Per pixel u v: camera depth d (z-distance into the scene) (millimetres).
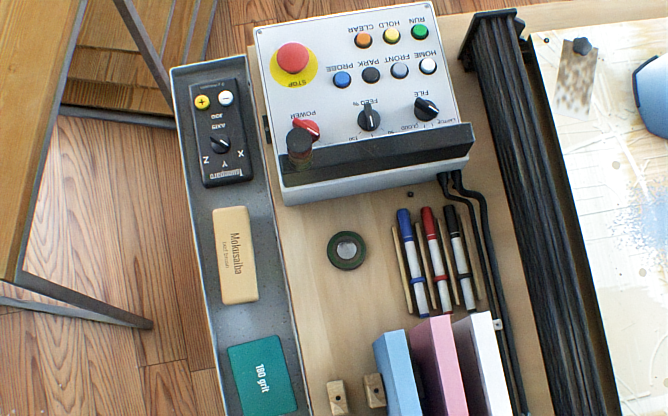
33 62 1081
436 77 949
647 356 951
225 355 992
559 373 893
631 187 983
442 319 787
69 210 2036
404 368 777
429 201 1012
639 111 993
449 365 780
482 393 806
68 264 2014
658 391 945
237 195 1024
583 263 1024
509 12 928
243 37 2141
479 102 1050
